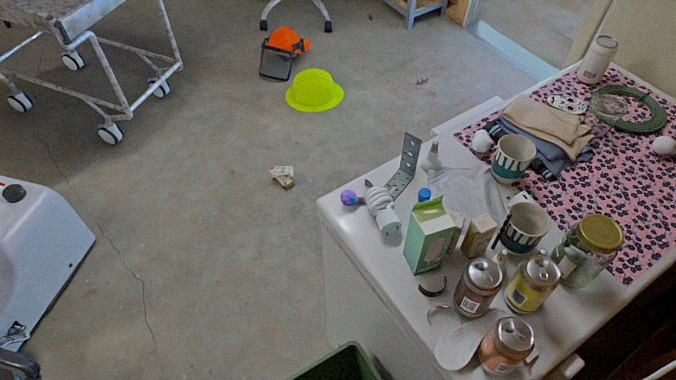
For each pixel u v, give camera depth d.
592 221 0.792
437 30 2.903
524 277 0.758
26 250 1.546
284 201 2.044
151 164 2.175
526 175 1.040
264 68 2.644
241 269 1.830
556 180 1.032
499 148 0.956
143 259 1.854
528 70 2.642
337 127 2.343
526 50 2.761
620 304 0.849
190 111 2.410
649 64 1.286
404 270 0.888
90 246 1.891
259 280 1.800
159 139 2.280
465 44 2.810
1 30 2.865
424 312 0.834
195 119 2.372
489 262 0.766
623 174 1.045
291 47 2.532
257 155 2.217
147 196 2.056
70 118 2.370
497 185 1.023
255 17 2.980
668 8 1.184
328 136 2.302
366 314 1.045
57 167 2.159
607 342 1.656
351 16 2.997
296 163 2.187
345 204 0.968
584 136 1.088
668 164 1.065
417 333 0.820
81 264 1.838
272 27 2.909
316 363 1.096
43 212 1.599
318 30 2.892
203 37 2.834
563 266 0.836
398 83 2.569
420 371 0.899
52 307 1.723
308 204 2.035
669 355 1.097
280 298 1.753
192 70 2.628
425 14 3.019
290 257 1.866
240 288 1.778
